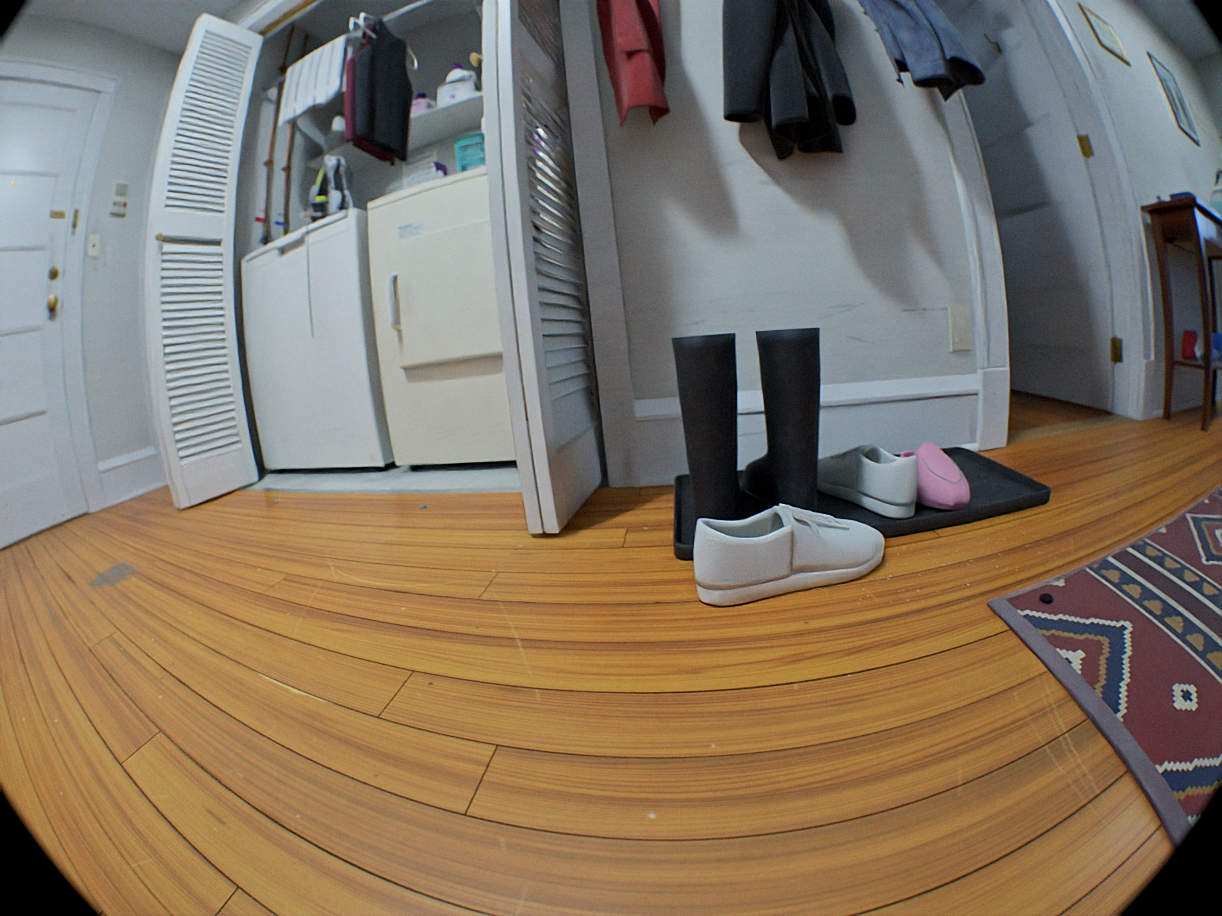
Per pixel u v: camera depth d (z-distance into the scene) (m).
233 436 1.267
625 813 0.244
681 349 0.648
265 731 0.285
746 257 0.933
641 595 0.573
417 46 1.836
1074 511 0.478
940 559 0.503
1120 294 0.778
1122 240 0.706
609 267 0.964
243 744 0.256
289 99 1.261
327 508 1.040
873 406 0.931
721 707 0.349
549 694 0.393
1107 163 0.651
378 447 1.360
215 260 1.149
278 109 1.452
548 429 0.770
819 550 0.512
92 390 1.002
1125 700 0.130
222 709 0.294
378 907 0.134
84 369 0.951
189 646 0.387
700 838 0.211
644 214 0.949
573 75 0.889
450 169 1.948
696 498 0.690
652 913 0.152
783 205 0.898
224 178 1.123
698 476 0.677
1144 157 0.549
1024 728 0.192
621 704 0.372
